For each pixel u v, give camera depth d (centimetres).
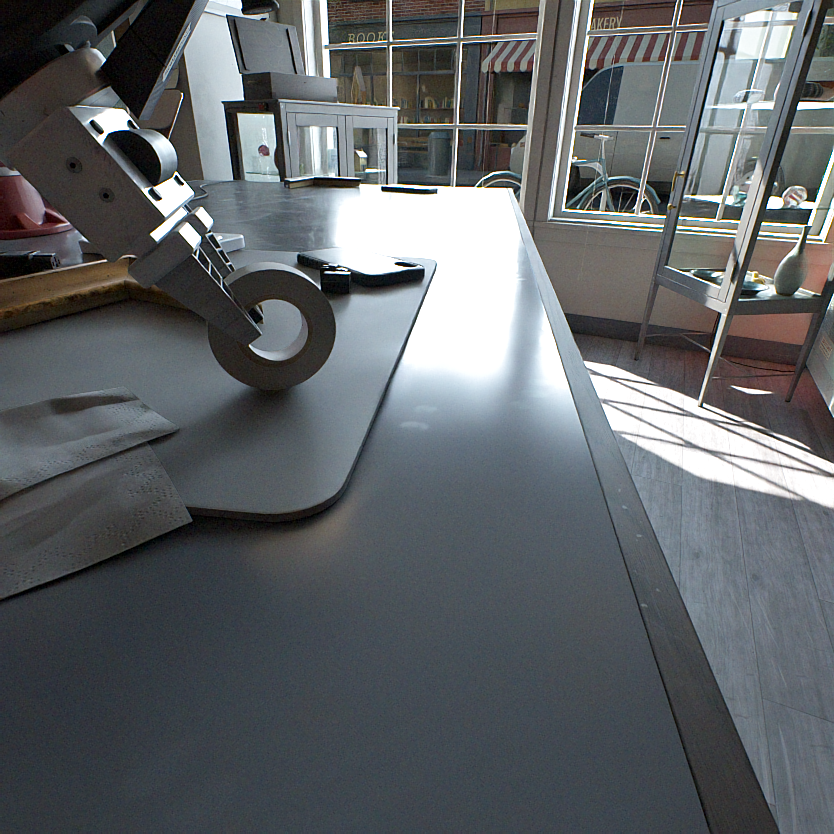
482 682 15.8
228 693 15.4
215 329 29.5
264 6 23.4
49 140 21.2
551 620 17.9
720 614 127.3
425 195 142.7
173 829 12.4
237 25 238.2
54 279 45.3
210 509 22.1
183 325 42.9
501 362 38.2
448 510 23.0
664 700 15.4
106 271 49.0
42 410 27.4
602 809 12.9
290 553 20.5
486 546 21.0
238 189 149.6
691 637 17.3
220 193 139.2
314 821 12.5
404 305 48.8
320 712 14.9
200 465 24.9
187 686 15.5
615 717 14.9
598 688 15.7
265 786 13.2
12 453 24.9
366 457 26.7
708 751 14.1
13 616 17.7
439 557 20.4
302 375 32.5
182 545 20.8
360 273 54.9
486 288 56.6
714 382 248.9
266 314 45.8
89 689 15.4
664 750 14.1
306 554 20.5
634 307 289.4
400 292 52.8
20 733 14.3
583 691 15.6
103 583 19.0
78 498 22.5
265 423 28.6
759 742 100.3
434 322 46.1
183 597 18.5
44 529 21.0
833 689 110.3
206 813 12.7
